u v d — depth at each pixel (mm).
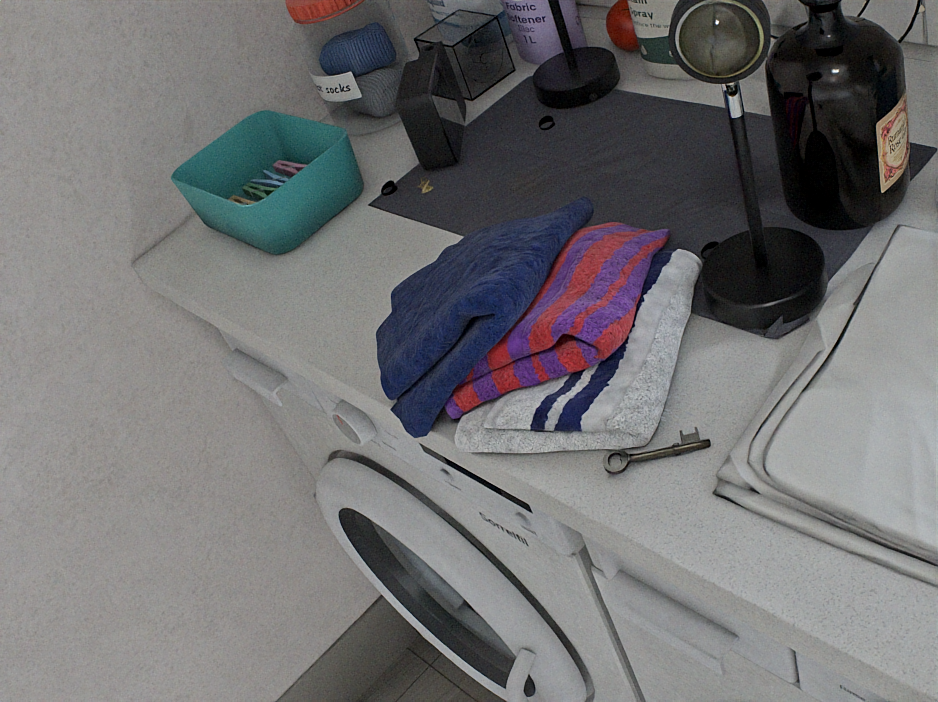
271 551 1464
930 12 940
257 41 1192
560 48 1167
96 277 1143
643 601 779
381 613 1667
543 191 989
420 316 809
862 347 674
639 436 693
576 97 1081
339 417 1015
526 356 750
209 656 1441
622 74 1119
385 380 782
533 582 1020
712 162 933
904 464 600
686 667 870
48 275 1100
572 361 727
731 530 631
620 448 708
